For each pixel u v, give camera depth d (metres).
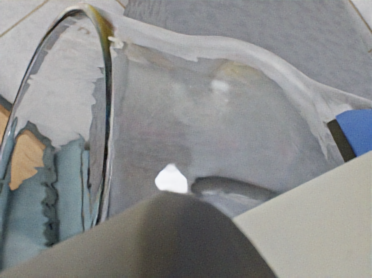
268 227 0.070
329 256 0.061
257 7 1.329
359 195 0.067
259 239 0.069
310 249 0.063
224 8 1.281
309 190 0.073
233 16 1.272
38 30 1.506
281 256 0.065
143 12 1.363
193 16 1.222
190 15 1.221
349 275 0.057
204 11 1.248
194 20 1.214
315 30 1.347
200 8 1.250
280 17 1.333
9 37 1.507
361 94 1.240
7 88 1.579
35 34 1.510
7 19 1.482
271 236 0.069
